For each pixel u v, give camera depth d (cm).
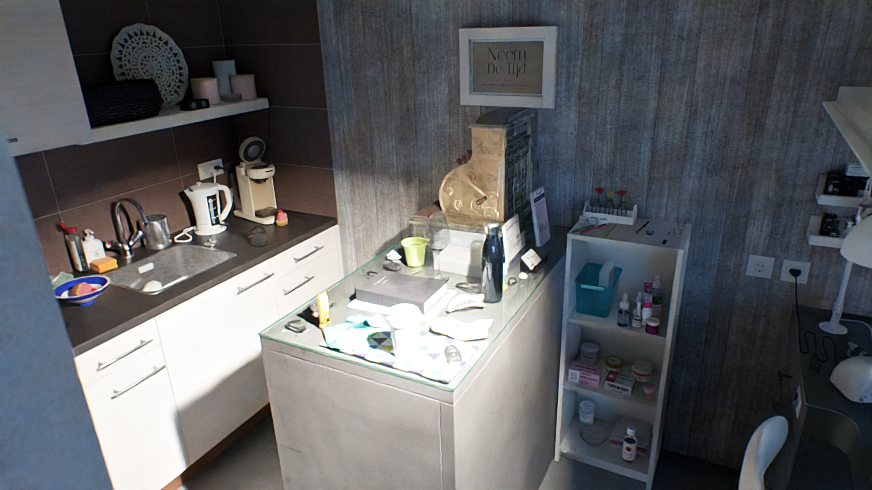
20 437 49.2
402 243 205.1
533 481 224.0
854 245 136.8
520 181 212.7
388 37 249.1
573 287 225.2
